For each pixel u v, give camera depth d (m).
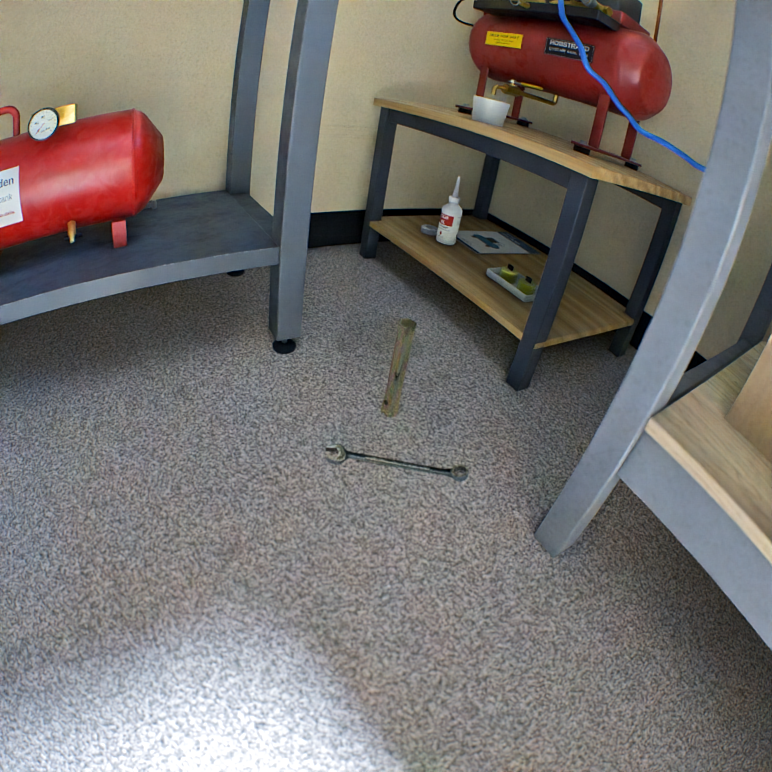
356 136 1.034
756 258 0.682
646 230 0.919
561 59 0.648
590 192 0.588
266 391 0.721
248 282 0.992
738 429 0.399
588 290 0.990
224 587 0.460
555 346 0.968
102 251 0.612
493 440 0.708
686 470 0.363
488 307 0.827
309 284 1.017
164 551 0.478
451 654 0.436
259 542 0.515
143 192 0.591
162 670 0.367
